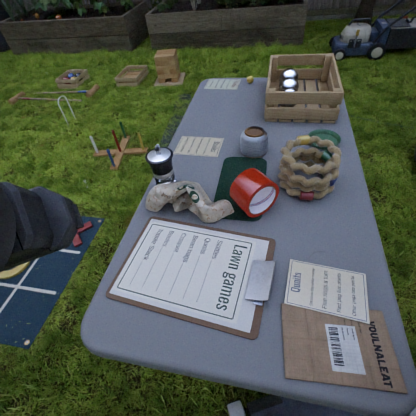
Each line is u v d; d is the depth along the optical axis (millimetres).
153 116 2631
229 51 3534
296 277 574
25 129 2659
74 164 2185
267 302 547
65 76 3407
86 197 1914
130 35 3892
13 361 1240
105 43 3978
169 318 544
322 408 867
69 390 1125
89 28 3876
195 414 1032
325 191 705
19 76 3738
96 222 1764
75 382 1158
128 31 3833
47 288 1471
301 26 3354
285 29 3409
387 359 459
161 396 1067
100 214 1812
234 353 490
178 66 3124
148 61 3569
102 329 542
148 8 4413
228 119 1032
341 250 610
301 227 663
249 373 467
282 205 717
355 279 558
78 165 2214
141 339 522
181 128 1020
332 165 660
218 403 1033
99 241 1658
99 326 547
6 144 2523
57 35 4038
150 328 535
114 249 1609
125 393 1085
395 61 2897
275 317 526
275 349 488
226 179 799
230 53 3499
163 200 692
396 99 2423
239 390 1067
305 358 471
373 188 1739
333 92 879
